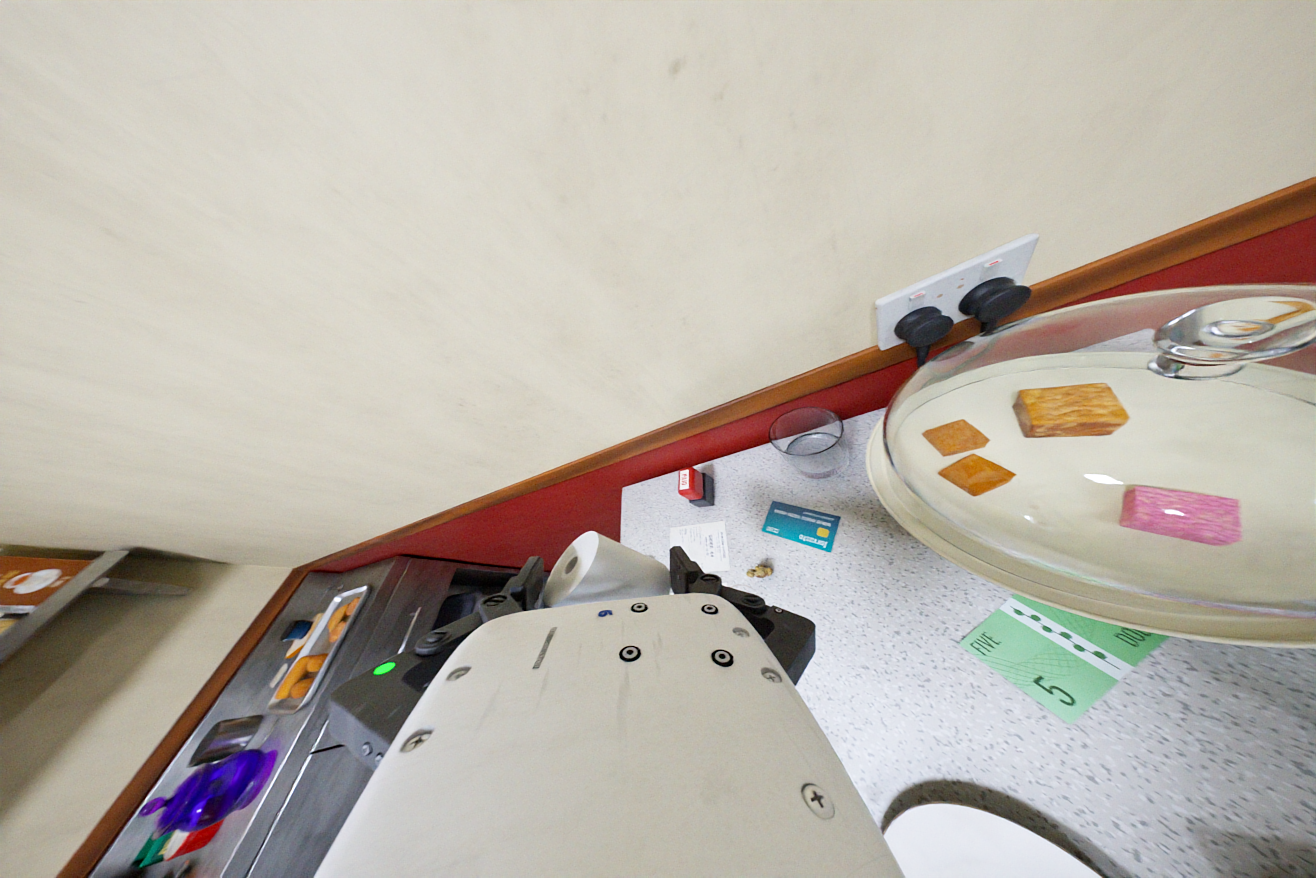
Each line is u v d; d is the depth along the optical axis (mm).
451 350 305
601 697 69
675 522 482
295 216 203
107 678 765
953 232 236
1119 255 254
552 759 55
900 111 177
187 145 172
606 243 229
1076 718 210
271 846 607
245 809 632
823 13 147
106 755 727
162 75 151
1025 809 201
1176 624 171
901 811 225
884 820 227
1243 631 160
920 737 240
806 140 185
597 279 252
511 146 180
